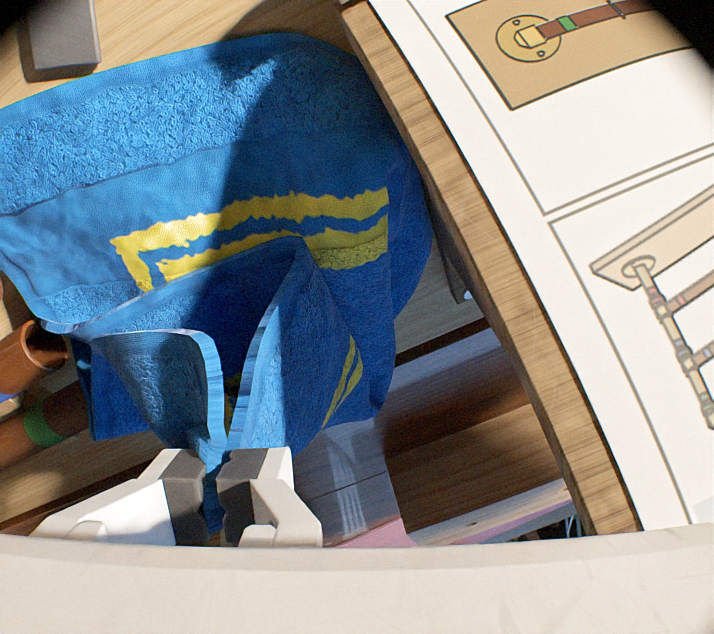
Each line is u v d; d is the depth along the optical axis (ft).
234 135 0.474
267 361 0.431
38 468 0.951
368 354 0.726
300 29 0.431
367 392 0.744
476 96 0.324
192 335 0.343
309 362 0.496
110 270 0.536
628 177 0.285
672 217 0.274
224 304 0.564
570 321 0.284
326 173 0.446
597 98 0.298
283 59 0.425
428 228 0.625
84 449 0.929
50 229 0.478
